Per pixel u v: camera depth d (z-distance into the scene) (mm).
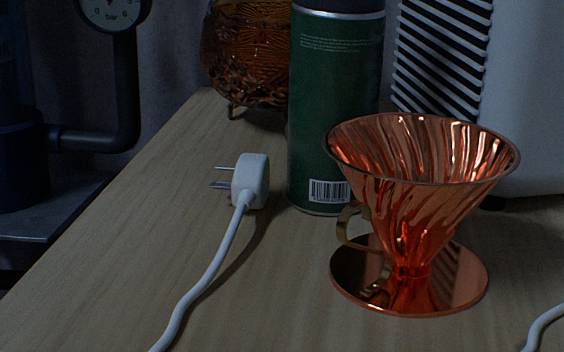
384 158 462
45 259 429
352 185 407
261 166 500
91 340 364
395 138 466
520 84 496
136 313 388
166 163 575
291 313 401
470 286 439
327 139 415
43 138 735
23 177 716
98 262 431
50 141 735
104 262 432
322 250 470
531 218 544
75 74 788
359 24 464
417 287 432
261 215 507
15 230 686
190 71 805
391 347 381
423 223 400
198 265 439
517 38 483
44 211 726
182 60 800
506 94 498
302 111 488
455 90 547
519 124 507
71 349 356
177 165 574
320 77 474
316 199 508
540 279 462
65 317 379
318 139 491
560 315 425
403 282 436
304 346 375
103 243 452
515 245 502
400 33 644
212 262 422
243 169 496
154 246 455
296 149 502
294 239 480
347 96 481
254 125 675
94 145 742
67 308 386
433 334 396
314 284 431
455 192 381
